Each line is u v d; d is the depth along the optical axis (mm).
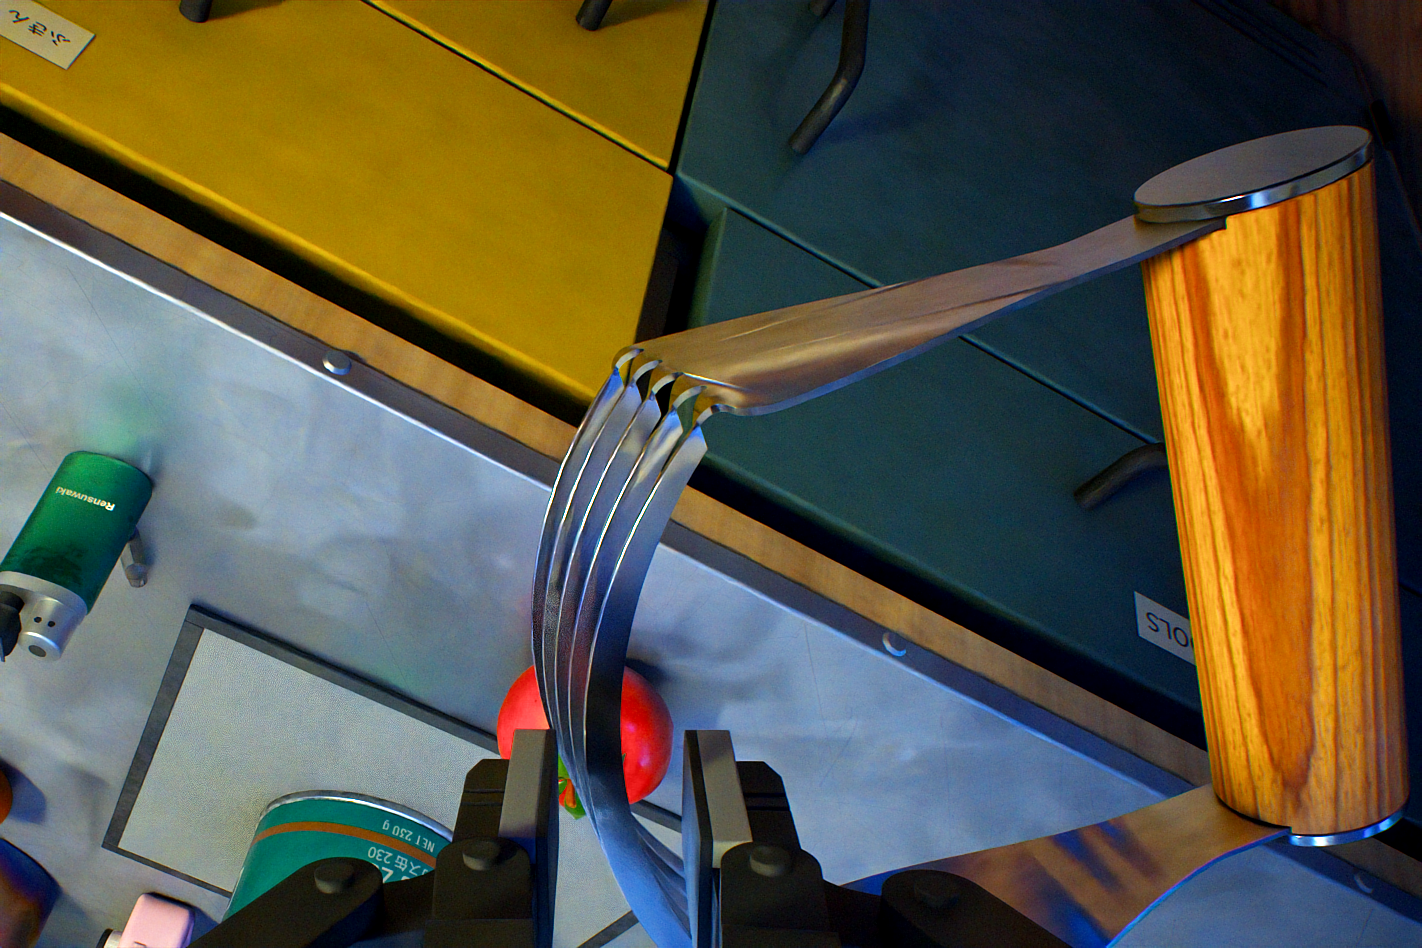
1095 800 408
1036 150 613
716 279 456
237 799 555
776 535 388
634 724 385
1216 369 165
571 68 487
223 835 588
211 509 404
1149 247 156
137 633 474
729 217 479
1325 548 171
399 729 476
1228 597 181
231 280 351
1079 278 155
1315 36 876
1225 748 197
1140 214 165
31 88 369
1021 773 406
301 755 510
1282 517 170
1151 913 450
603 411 186
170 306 340
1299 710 183
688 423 411
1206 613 187
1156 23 765
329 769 513
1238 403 166
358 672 457
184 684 489
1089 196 611
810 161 523
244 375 354
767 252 478
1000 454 472
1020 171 595
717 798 172
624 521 162
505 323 400
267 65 416
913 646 386
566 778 404
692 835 177
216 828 584
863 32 511
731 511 385
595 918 559
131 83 387
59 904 722
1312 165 151
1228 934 449
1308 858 411
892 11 626
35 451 404
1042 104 642
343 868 156
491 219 423
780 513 420
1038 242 567
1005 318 523
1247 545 175
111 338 356
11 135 378
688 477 150
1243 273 157
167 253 347
